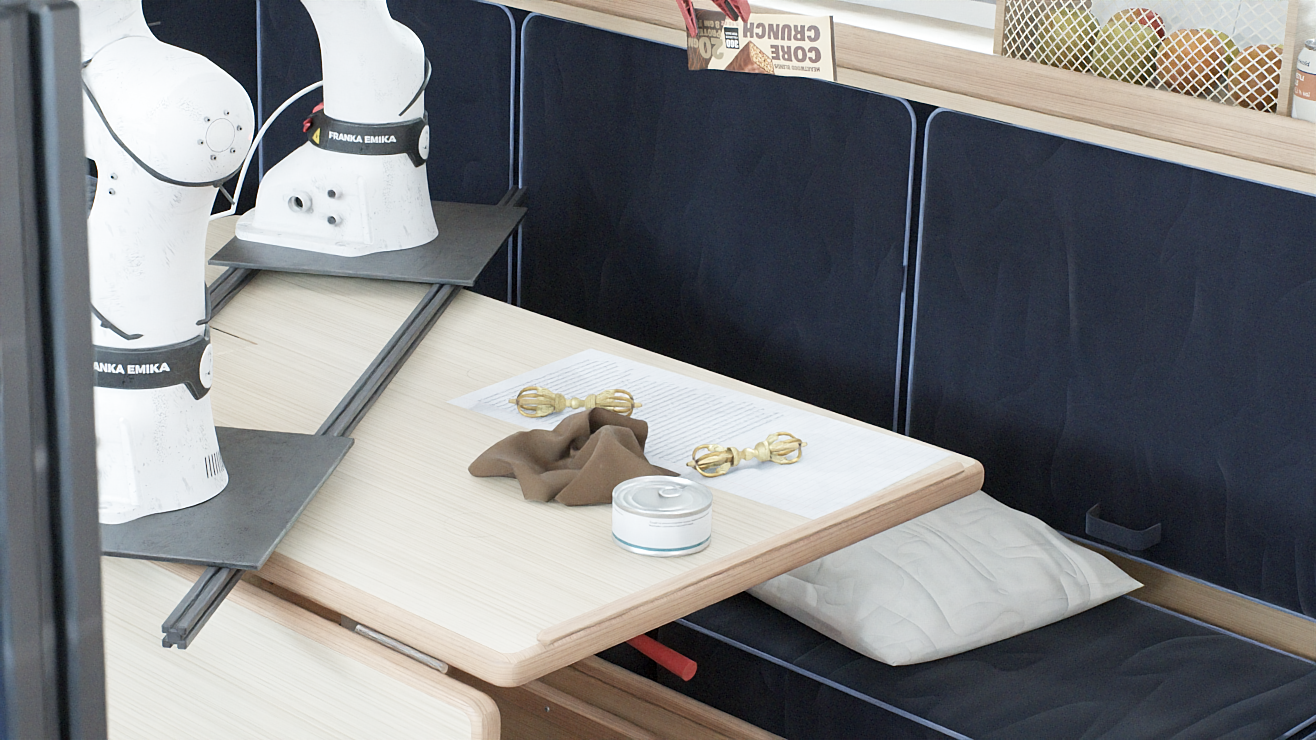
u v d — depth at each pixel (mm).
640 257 3422
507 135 3551
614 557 2285
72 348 439
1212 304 2858
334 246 2981
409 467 2464
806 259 3234
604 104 3408
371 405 2604
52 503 448
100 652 459
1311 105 2754
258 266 2941
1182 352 2896
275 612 2235
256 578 2852
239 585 2277
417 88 2986
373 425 2562
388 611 2177
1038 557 2861
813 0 3455
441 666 2137
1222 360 2863
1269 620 2984
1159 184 2876
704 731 2877
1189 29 2920
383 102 2961
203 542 2220
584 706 2983
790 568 2330
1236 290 2835
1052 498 3065
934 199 3089
